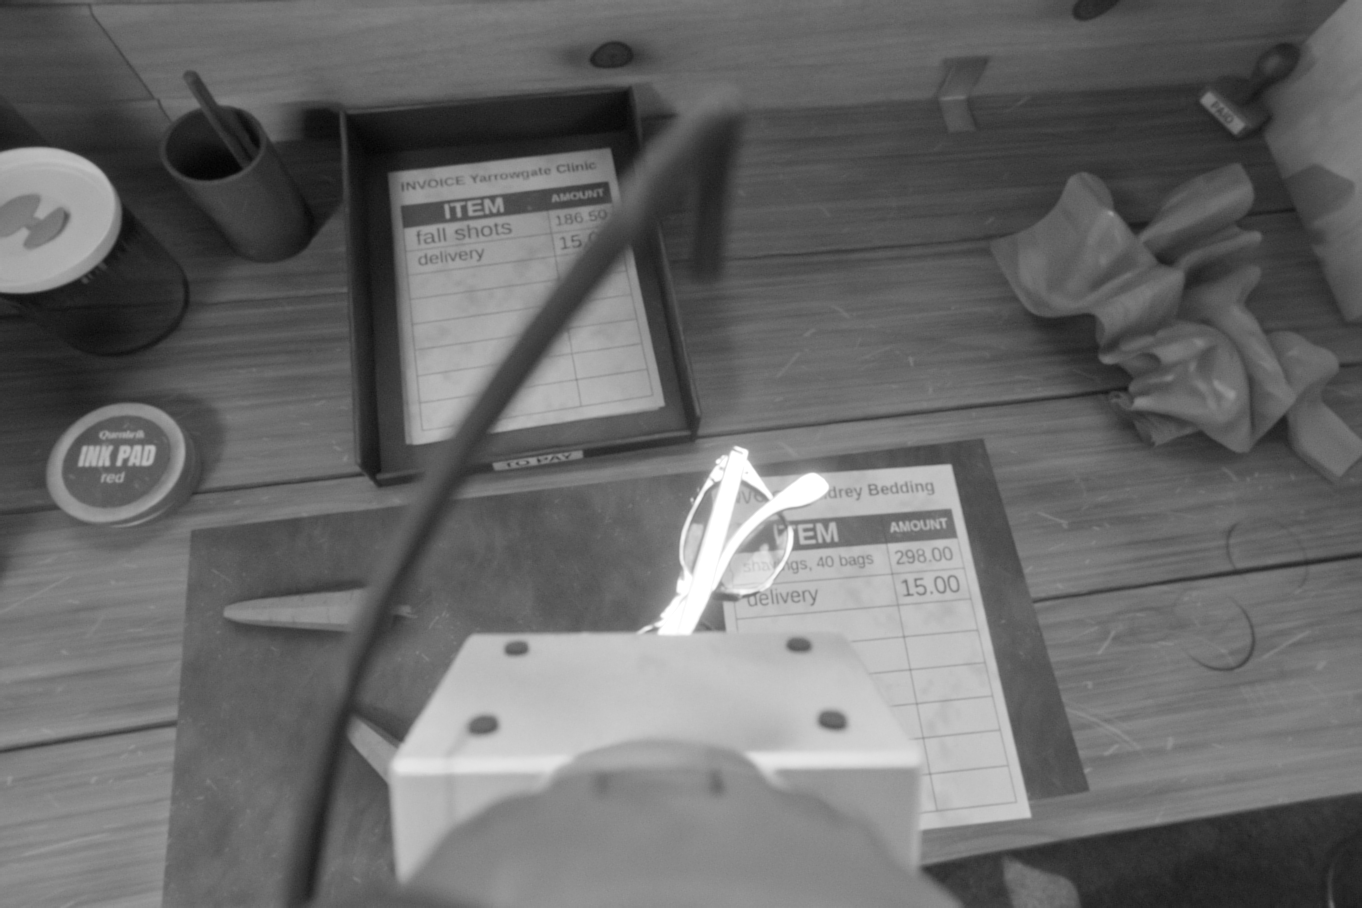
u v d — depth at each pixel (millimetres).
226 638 545
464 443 74
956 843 531
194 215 664
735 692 157
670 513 600
